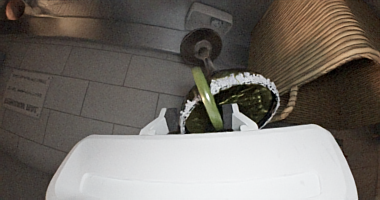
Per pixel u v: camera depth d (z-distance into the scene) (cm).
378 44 11.7
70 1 34.1
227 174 8.1
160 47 43.3
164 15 40.5
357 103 39.1
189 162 9.1
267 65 29.0
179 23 43.2
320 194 5.9
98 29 41.1
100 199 7.2
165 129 14.9
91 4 34.2
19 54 35.2
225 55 46.7
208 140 10.3
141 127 38.5
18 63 34.5
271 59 27.8
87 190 7.9
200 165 8.8
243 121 12.6
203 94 11.0
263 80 14.0
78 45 40.5
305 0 19.2
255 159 8.6
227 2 34.0
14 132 29.7
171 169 8.8
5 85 31.7
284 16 25.3
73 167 8.9
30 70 35.2
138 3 36.6
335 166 6.9
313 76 16.1
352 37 11.3
